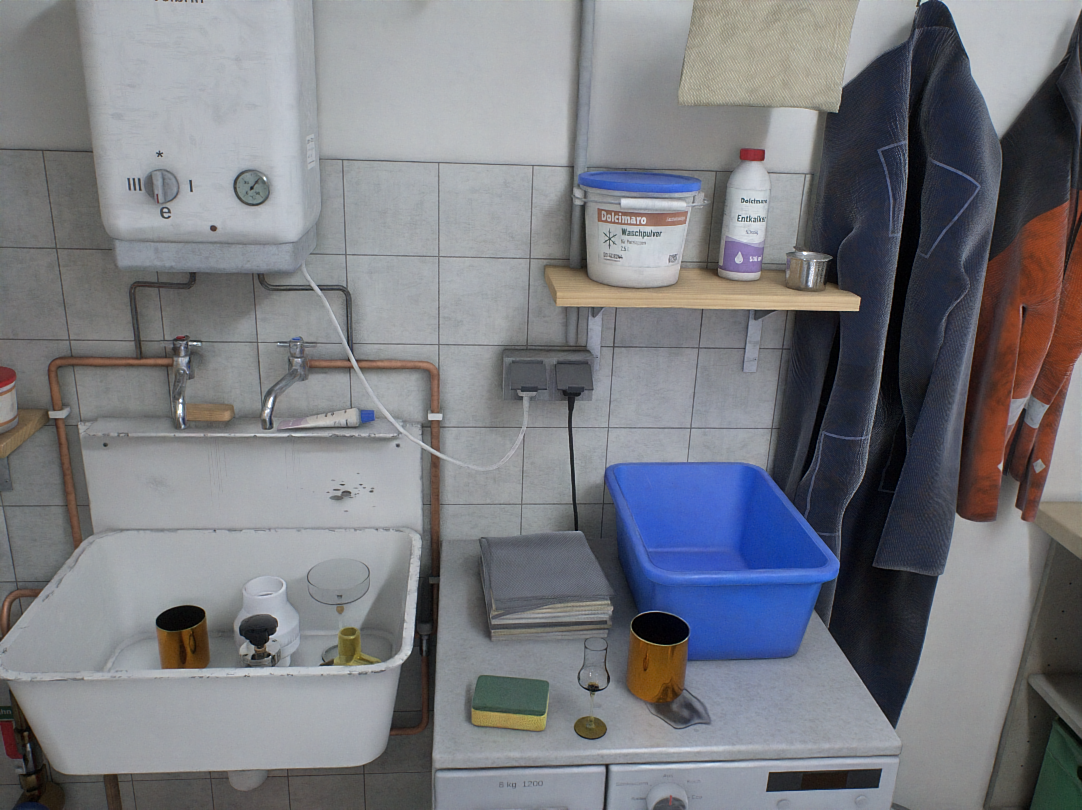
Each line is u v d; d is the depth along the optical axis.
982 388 1.549
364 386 1.470
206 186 1.192
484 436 1.591
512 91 1.409
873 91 1.365
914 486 1.503
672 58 1.413
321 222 1.444
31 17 1.319
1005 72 1.463
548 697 1.184
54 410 1.484
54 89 1.354
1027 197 1.450
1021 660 1.859
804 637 1.362
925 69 1.405
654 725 1.163
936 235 1.381
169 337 1.486
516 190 1.453
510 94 1.411
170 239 1.219
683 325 1.553
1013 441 1.571
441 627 1.352
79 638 1.450
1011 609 1.822
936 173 1.379
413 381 1.546
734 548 1.597
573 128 1.436
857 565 1.718
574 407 1.587
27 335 1.465
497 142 1.433
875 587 1.751
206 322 1.482
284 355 1.512
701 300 1.333
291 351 1.420
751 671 1.278
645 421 1.608
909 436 1.540
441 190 1.443
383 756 1.804
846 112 1.401
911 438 1.537
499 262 1.490
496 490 1.628
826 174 1.424
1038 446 1.550
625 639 1.340
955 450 1.523
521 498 1.638
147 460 1.541
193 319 1.479
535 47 1.391
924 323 1.426
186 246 1.227
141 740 1.271
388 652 1.596
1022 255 1.446
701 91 1.216
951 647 1.841
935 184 1.380
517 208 1.463
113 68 1.135
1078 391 1.669
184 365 1.430
